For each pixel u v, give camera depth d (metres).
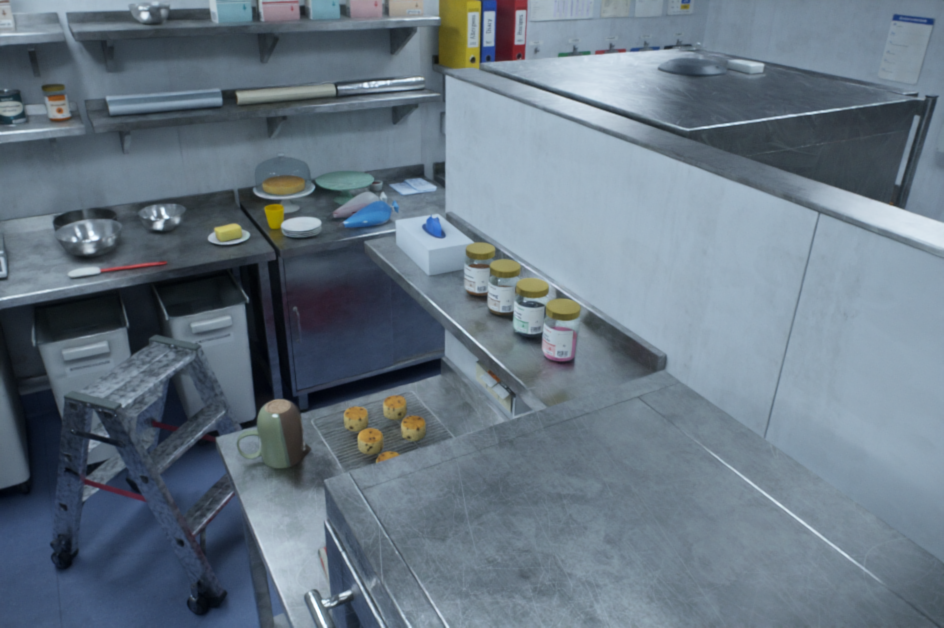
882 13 3.686
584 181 1.496
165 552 2.833
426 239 1.788
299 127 3.652
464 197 1.961
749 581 0.893
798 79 1.841
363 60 3.673
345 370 3.588
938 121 3.561
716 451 1.114
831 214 1.022
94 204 3.336
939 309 0.923
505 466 1.071
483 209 1.885
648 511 0.996
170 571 2.751
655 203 1.329
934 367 0.944
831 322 1.062
